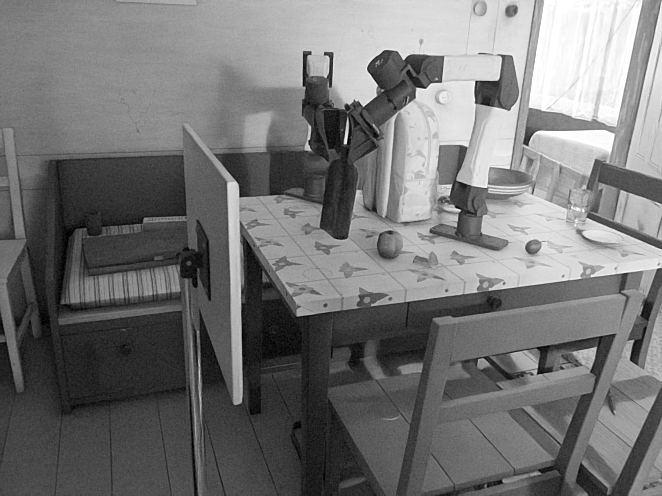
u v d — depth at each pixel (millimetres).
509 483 1182
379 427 1302
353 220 1681
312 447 1385
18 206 2257
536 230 1657
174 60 2412
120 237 2182
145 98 2425
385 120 1305
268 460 1842
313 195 1831
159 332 2024
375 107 1288
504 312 940
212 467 1804
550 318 968
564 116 5098
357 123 1289
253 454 1865
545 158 4114
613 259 1469
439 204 1787
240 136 2612
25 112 2295
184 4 2352
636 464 1094
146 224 2373
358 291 1241
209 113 2532
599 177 2032
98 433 1930
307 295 1214
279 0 2468
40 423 1966
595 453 1248
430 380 934
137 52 2355
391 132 1603
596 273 1437
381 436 1274
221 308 666
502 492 1163
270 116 2626
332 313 1270
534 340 973
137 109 2429
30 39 2217
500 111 1438
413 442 1002
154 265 2069
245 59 2505
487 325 926
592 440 1287
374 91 2751
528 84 3005
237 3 2417
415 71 1286
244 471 1794
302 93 2639
